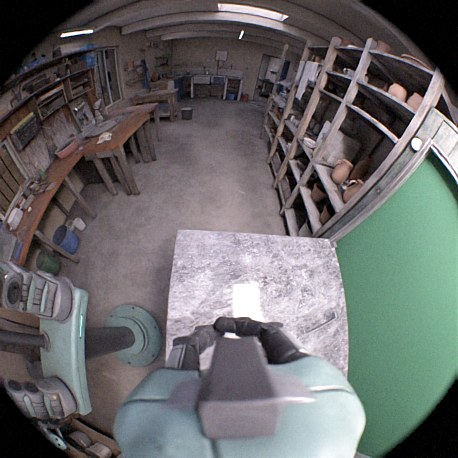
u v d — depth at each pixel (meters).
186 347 0.087
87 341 0.402
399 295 0.303
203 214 1.615
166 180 1.800
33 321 0.556
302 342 0.501
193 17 0.629
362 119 0.607
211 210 1.652
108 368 0.763
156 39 1.433
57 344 0.237
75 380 0.195
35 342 0.155
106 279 1.155
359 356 0.391
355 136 0.972
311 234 1.266
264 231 1.606
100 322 0.957
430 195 0.184
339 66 0.689
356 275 0.558
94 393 0.557
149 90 2.477
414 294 0.235
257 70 3.272
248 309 0.556
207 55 2.772
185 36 1.642
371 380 0.256
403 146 0.285
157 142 2.241
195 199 1.699
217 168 2.000
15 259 0.388
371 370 0.288
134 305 1.065
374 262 0.461
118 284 1.159
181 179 1.831
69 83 0.477
